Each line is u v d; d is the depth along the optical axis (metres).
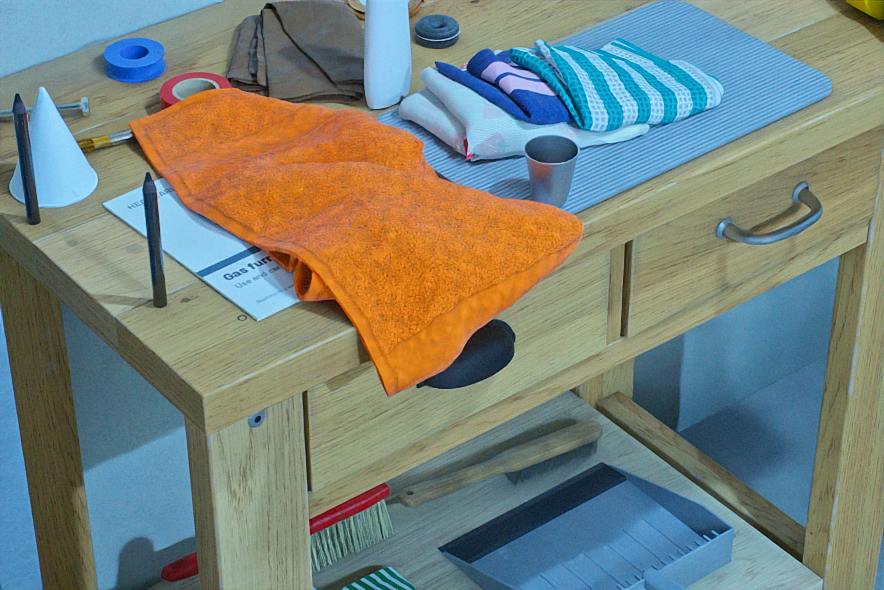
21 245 1.751
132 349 1.643
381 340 1.641
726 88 1.913
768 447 2.876
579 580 2.370
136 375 2.229
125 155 1.835
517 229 1.680
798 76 1.930
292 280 1.680
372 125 1.773
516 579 2.371
